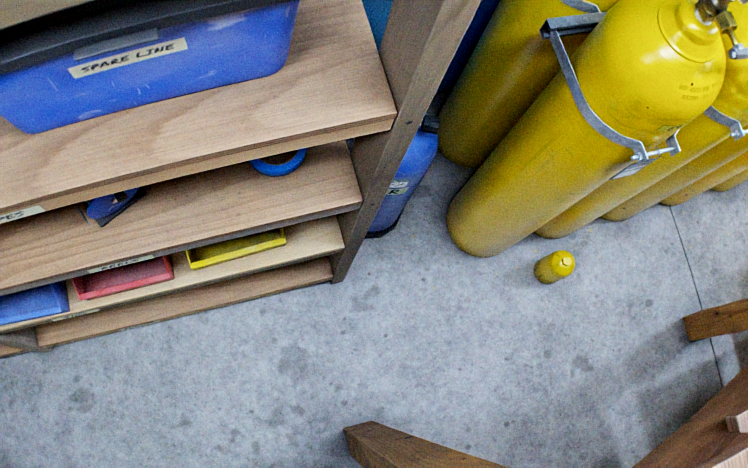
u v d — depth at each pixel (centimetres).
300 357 193.1
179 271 142.4
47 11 39.1
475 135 189.0
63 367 182.8
